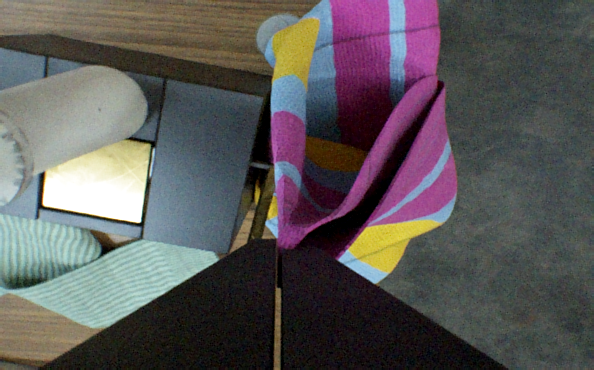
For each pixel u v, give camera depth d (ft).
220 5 0.897
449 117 3.432
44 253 1.077
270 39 0.872
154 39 0.925
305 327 0.196
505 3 3.140
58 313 1.176
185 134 0.720
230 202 0.758
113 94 0.625
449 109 3.412
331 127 0.916
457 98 3.380
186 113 0.708
